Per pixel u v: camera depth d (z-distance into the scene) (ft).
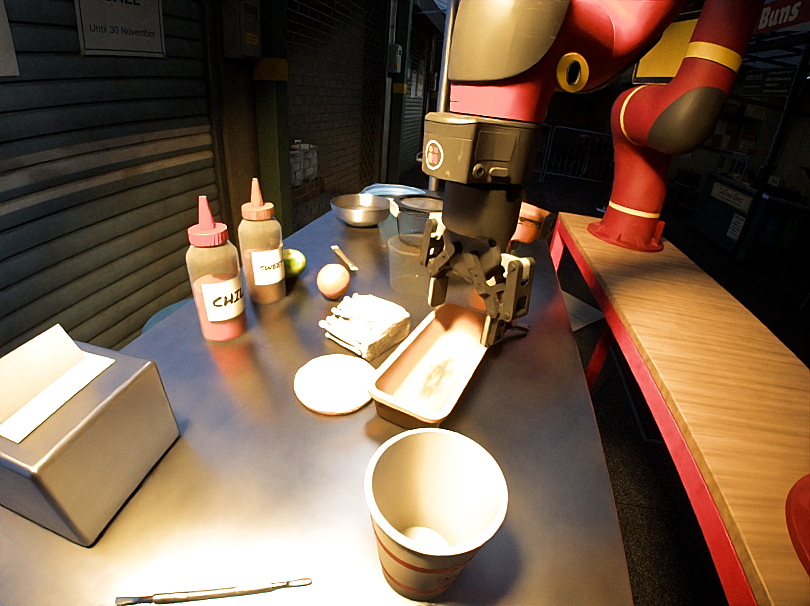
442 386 1.343
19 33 2.868
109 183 4.414
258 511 0.888
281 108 6.774
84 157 4.002
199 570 0.744
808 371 1.575
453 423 1.207
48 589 0.637
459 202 1.079
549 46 0.823
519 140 0.953
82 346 0.924
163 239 5.588
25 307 3.647
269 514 0.885
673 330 1.832
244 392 1.245
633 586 3.428
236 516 0.869
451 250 1.245
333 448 1.083
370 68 13.838
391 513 0.812
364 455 1.071
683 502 4.322
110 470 0.789
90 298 4.486
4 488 0.674
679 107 2.024
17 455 0.613
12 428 0.659
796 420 1.264
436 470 0.801
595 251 2.800
